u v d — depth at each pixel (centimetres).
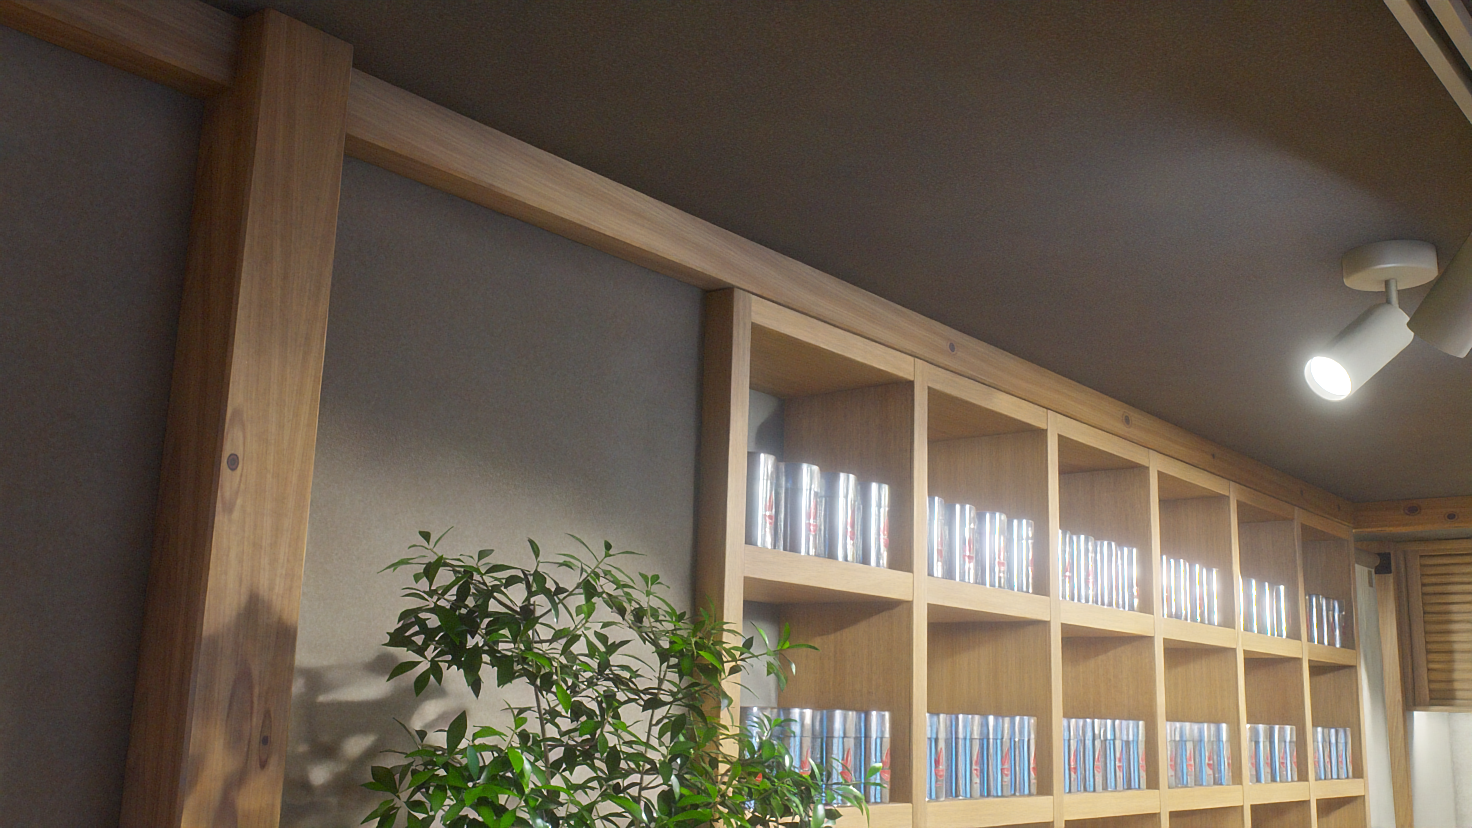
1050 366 197.6
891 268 156.5
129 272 99.4
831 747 153.5
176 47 99.2
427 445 118.1
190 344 99.8
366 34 105.3
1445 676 358.1
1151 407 221.2
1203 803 227.2
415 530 116.2
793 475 154.2
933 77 109.4
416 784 98.5
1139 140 120.0
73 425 95.1
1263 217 137.2
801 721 149.2
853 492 160.8
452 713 117.0
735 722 139.0
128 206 99.9
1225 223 139.2
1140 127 117.4
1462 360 187.4
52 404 94.1
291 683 97.0
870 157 125.5
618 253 137.4
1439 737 383.2
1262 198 132.3
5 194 93.3
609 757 109.8
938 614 188.1
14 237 93.4
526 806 97.9
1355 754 295.9
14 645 90.5
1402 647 362.6
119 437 97.5
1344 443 244.2
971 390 183.3
